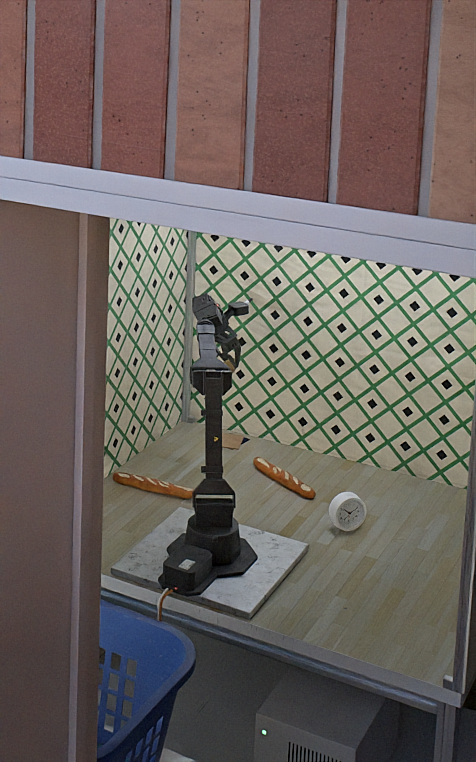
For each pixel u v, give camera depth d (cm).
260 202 112.7
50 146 124.6
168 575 276.6
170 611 278.5
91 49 120.7
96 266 145.6
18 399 136.0
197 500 290.1
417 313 335.3
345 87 107.5
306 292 351.3
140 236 339.5
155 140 118.2
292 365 356.4
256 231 113.3
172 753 224.2
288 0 109.3
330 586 283.0
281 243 112.1
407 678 249.8
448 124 103.2
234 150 114.0
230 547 286.3
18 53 125.3
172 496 325.8
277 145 111.6
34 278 136.3
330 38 107.7
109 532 305.5
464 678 243.5
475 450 236.9
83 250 143.5
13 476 136.8
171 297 360.8
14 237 132.0
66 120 123.2
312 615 270.8
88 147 122.3
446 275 329.8
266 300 358.0
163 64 116.7
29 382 137.6
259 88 111.8
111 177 120.8
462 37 101.7
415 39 103.8
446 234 104.0
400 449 342.8
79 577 150.0
